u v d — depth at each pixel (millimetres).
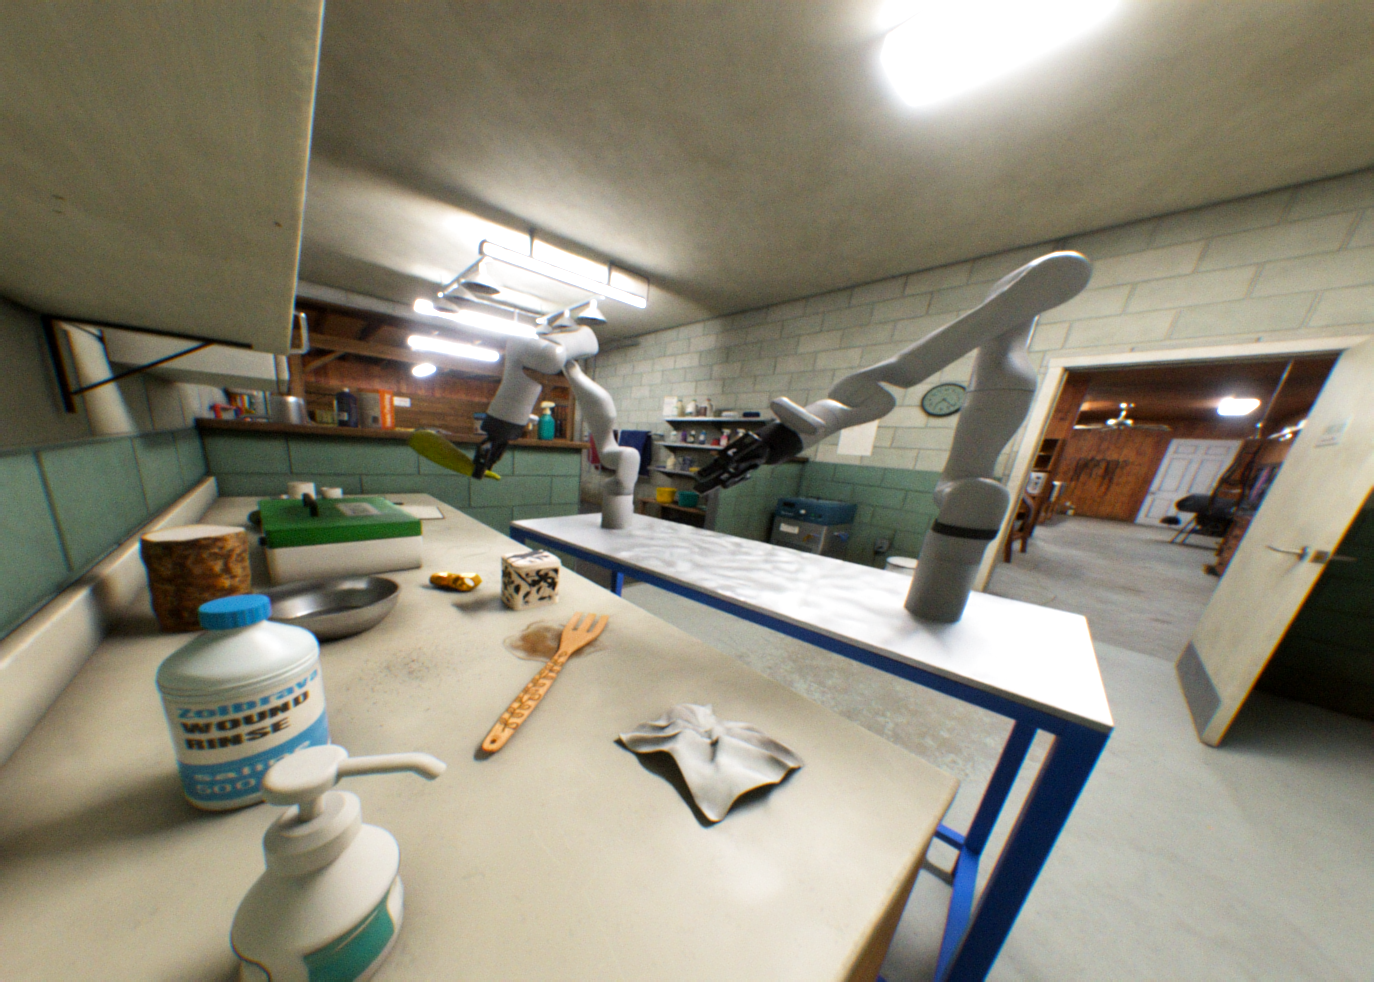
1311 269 1831
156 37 115
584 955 229
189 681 265
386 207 2593
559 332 999
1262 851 1136
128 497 698
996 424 658
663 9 1291
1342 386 1658
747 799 339
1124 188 1937
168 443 979
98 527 579
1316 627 1906
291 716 305
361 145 2030
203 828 283
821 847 302
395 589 627
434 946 228
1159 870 1058
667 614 2430
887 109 1598
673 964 228
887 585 920
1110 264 2264
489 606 677
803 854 296
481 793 327
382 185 2357
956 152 1791
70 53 122
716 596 802
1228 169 1774
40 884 243
